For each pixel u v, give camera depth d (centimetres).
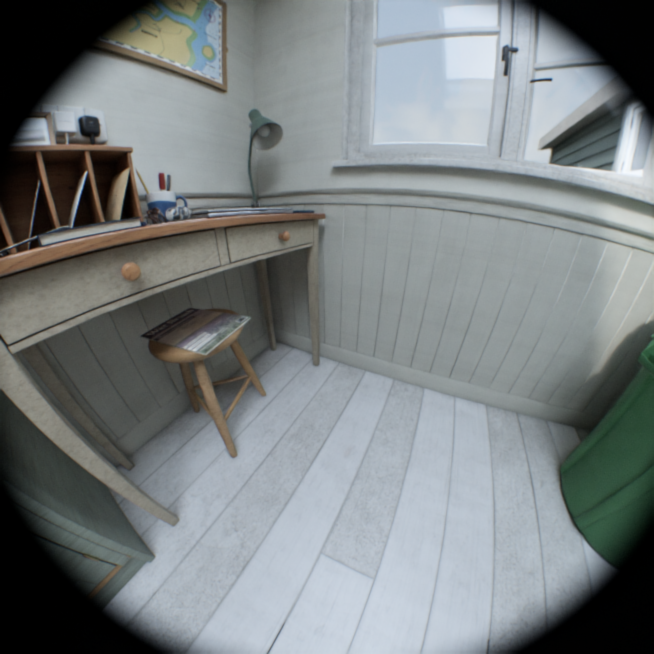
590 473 42.3
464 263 70.7
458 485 59.5
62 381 41.0
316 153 75.3
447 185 62.6
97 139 34.2
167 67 40.7
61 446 22.4
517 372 77.4
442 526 49.1
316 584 37.7
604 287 50.9
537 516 46.5
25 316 17.5
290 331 125.1
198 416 81.2
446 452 70.7
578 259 52.3
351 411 88.8
